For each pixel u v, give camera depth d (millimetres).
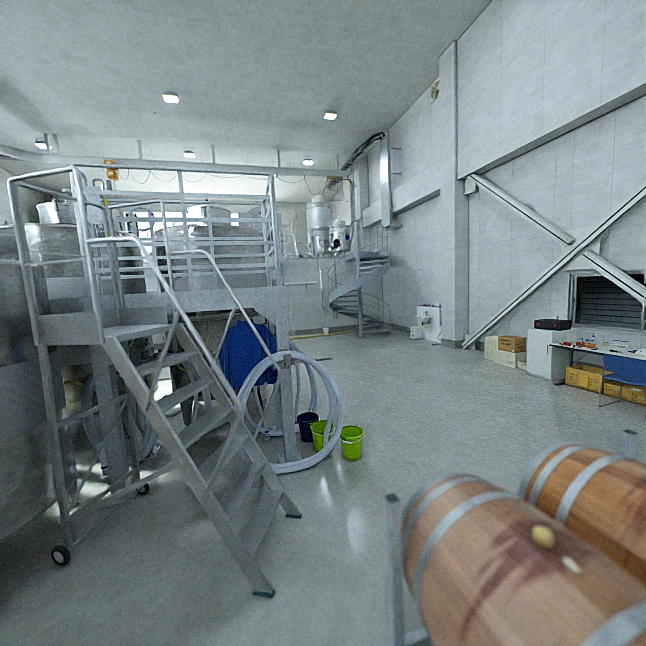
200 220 2809
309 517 2469
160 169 2668
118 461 2769
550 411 4135
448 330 8397
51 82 7941
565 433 3543
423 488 1402
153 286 10448
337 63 7843
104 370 2665
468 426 3844
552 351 5245
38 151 10660
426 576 1118
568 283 5674
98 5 5940
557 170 5690
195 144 11631
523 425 3790
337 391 3099
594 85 4716
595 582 854
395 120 10744
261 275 4491
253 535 2030
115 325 2570
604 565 916
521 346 6252
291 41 7065
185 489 2915
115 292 2566
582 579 863
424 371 6312
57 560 2145
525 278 6510
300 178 15210
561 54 5129
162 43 6916
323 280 12167
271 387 5836
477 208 7609
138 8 6048
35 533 2464
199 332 3988
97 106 9030
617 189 4837
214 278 3862
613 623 759
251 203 3888
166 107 9265
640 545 1112
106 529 2464
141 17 6246
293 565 2048
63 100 8675
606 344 4738
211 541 2285
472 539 1066
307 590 1873
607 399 4418
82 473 3285
